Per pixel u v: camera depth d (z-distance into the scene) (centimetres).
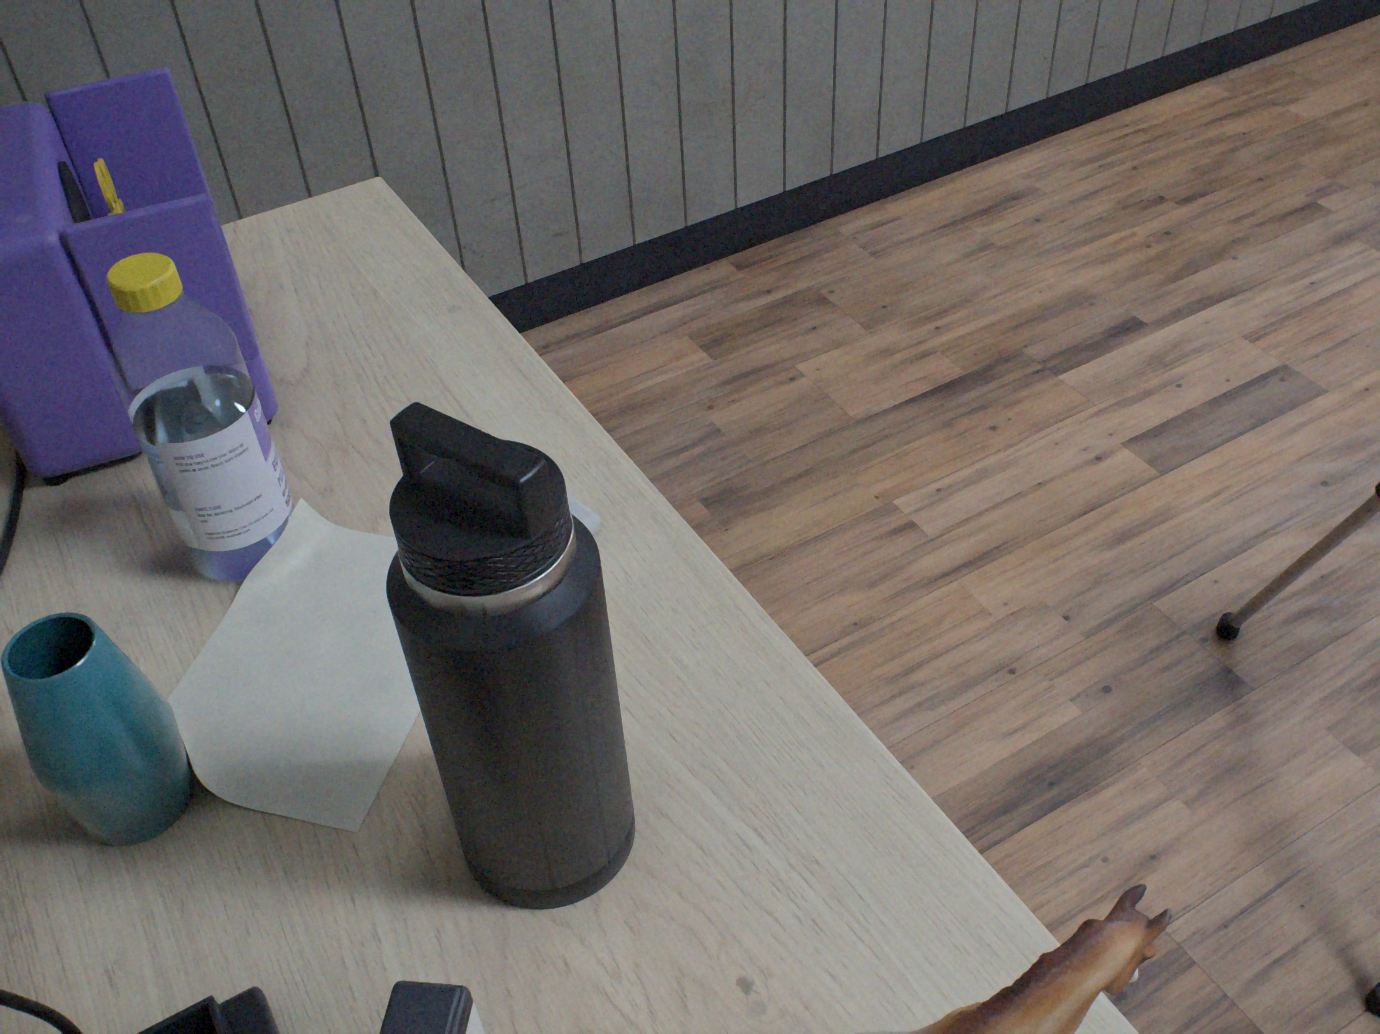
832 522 208.1
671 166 245.0
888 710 180.8
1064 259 258.8
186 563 84.6
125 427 89.2
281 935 65.1
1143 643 187.3
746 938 63.9
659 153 241.8
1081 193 276.4
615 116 232.3
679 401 232.0
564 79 222.8
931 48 261.3
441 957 63.9
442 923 65.2
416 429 50.9
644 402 232.2
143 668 78.2
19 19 175.2
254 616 80.8
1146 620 190.4
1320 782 169.2
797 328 246.2
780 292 255.0
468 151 221.3
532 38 215.3
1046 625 190.5
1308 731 175.0
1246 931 154.9
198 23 187.2
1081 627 190.0
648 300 255.1
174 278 71.4
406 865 67.7
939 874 65.9
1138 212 270.0
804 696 74.4
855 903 65.0
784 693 74.7
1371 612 189.5
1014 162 287.0
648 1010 61.5
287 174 207.1
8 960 64.8
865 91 258.9
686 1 226.3
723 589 80.7
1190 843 163.7
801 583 198.8
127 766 65.3
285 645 79.0
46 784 65.3
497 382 96.9
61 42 179.5
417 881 67.0
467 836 63.3
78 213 87.8
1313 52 318.5
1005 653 187.1
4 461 92.9
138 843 69.4
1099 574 197.3
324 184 211.3
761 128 250.8
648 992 62.1
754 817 68.8
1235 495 208.3
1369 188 272.6
